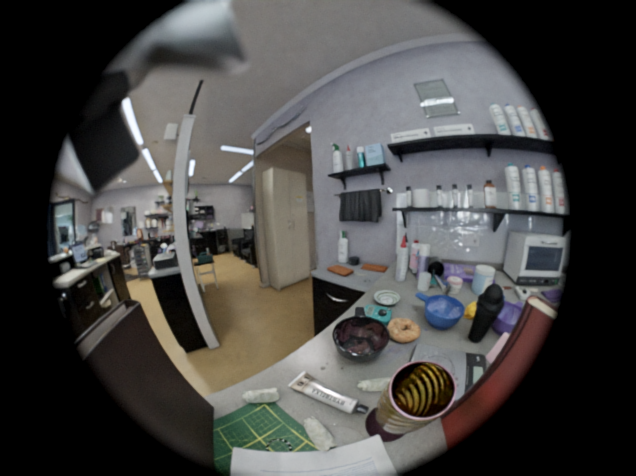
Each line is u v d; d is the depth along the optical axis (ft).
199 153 7.765
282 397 0.525
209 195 15.386
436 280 1.734
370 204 3.094
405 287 1.757
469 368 0.321
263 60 2.435
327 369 0.750
